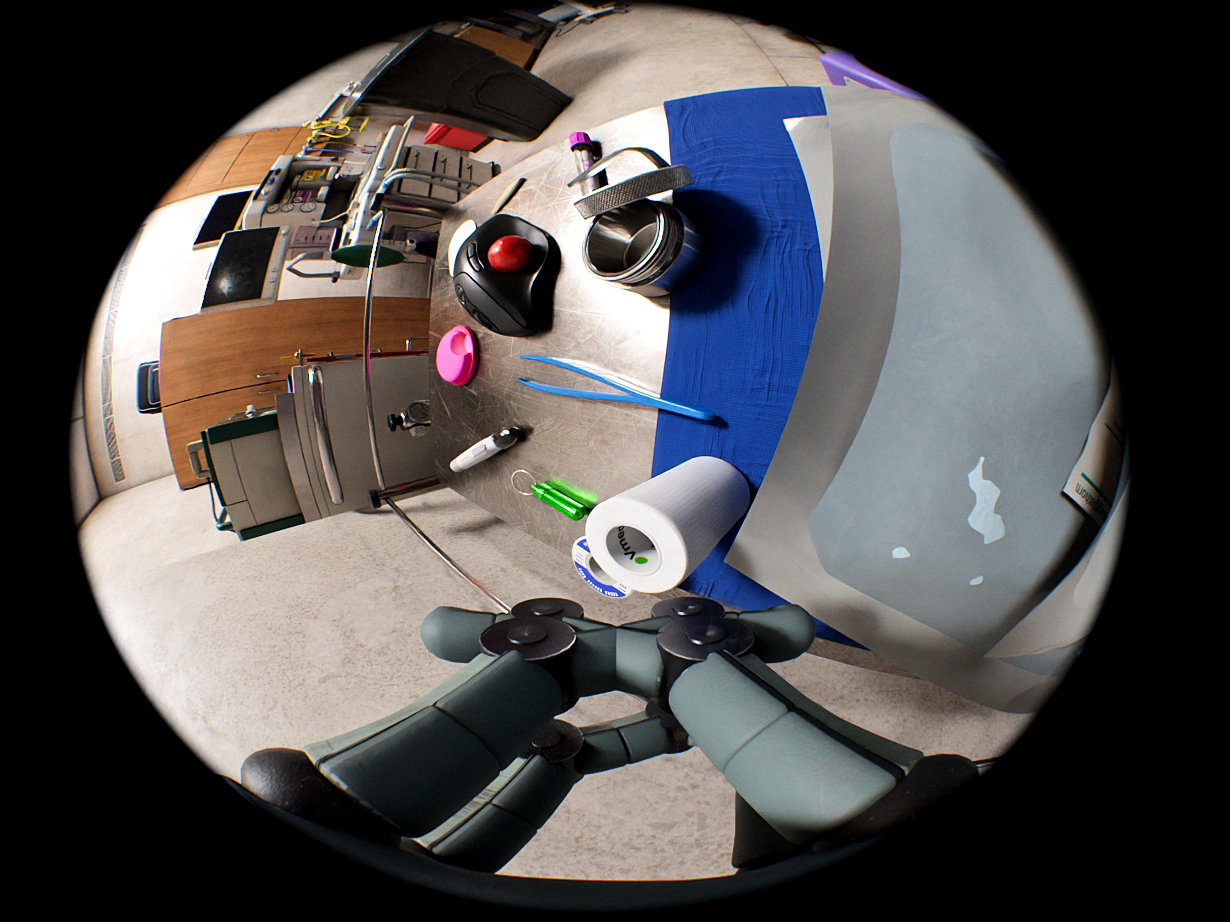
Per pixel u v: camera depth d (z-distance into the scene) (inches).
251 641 5.02
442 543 14.44
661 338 6.36
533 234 7.29
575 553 7.61
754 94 2.12
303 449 16.15
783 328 4.75
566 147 5.85
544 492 9.35
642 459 7.47
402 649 7.65
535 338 8.67
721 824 2.19
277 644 5.61
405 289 64.93
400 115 19.90
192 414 22.73
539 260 7.29
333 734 3.43
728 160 3.80
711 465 5.64
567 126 34.16
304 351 38.81
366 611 8.91
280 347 34.66
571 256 7.12
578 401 8.25
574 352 7.91
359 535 13.87
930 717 2.94
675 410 6.04
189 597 4.57
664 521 3.82
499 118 28.89
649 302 6.26
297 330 36.19
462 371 10.87
